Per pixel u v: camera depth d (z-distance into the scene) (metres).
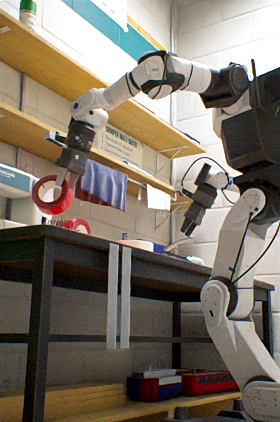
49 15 2.498
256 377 1.716
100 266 1.618
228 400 2.654
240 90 1.780
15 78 2.260
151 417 2.087
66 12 2.610
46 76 2.311
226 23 3.411
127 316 1.652
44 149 2.223
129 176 2.573
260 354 1.776
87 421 1.636
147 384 2.117
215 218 3.169
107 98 1.697
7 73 2.224
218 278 1.869
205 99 1.863
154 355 2.941
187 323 3.128
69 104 2.548
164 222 3.199
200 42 3.487
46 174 2.354
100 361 2.534
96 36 2.809
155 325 2.984
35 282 1.404
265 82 1.861
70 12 2.638
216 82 1.767
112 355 2.618
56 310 2.317
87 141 1.740
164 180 3.256
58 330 2.311
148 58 1.643
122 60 2.997
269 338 2.764
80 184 2.128
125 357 2.708
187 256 2.928
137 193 2.876
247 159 1.860
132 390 2.142
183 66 1.656
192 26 3.548
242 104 1.865
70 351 2.366
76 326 2.414
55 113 2.453
